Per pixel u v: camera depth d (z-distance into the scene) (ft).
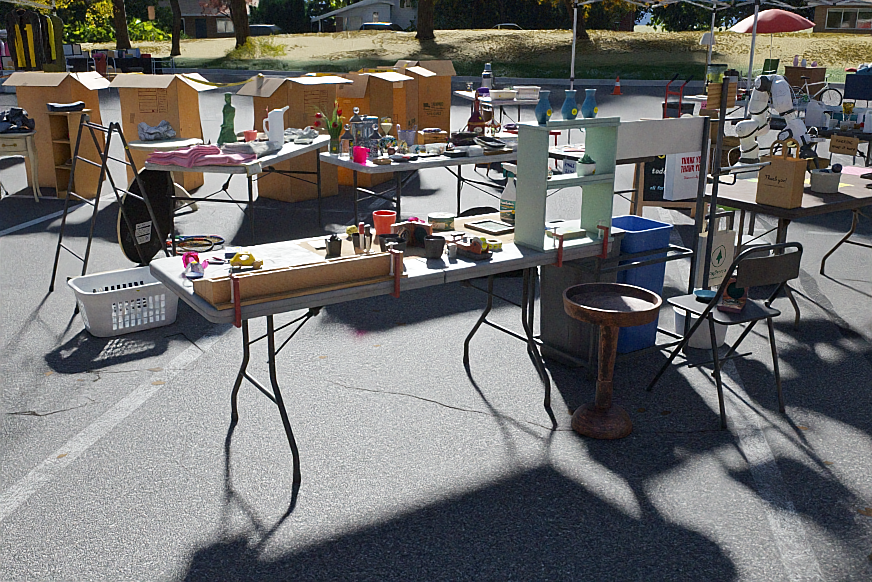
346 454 11.151
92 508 9.829
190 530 9.424
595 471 10.777
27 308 16.774
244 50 123.171
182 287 9.934
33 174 26.655
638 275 14.370
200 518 9.657
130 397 12.793
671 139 13.363
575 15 39.882
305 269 9.743
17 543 9.139
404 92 33.529
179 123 27.921
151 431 11.725
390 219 12.372
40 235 22.640
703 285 15.061
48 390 13.005
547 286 14.211
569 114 11.593
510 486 10.406
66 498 10.030
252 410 12.405
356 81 28.864
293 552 9.050
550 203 27.426
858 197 15.777
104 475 10.558
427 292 18.043
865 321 16.478
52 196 27.848
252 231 19.622
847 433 11.847
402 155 19.690
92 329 15.249
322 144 22.936
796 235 23.439
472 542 9.260
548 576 8.691
